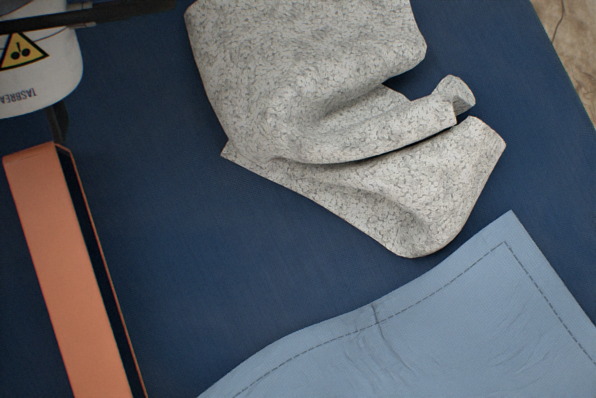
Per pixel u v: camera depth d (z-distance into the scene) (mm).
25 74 640
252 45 760
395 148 736
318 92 744
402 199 744
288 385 778
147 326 782
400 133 725
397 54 765
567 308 774
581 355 772
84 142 789
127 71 791
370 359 780
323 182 783
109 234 786
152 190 787
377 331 781
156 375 781
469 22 793
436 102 722
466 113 790
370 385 779
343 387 778
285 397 777
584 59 1679
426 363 780
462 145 737
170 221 786
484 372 778
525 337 777
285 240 785
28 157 744
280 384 778
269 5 776
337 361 780
